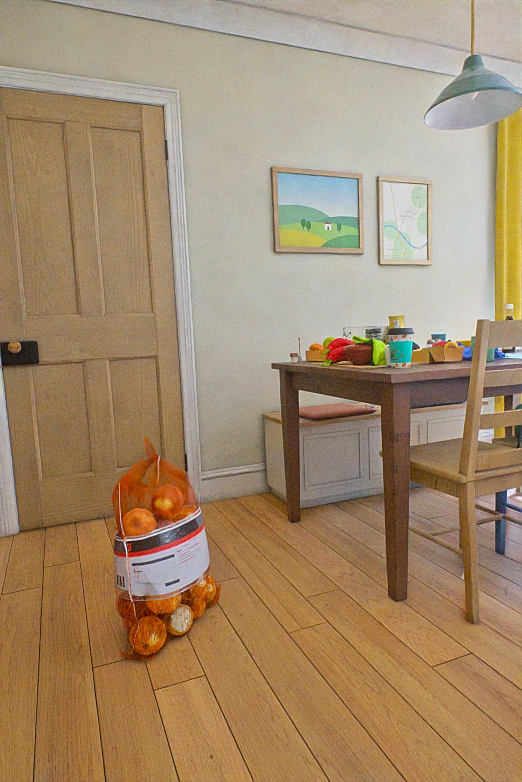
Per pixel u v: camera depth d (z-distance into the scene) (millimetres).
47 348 2358
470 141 3146
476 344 1393
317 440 2515
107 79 2342
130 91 2370
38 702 1256
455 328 3244
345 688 1257
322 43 2702
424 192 3041
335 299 2899
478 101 2160
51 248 2332
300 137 2724
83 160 2338
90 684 1314
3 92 2194
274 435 2660
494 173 3240
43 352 2353
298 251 2760
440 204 3107
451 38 2828
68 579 1900
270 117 2651
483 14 2622
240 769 1038
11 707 1243
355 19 2616
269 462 2758
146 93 2397
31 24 2208
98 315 2428
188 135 2503
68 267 2367
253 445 2795
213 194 2578
